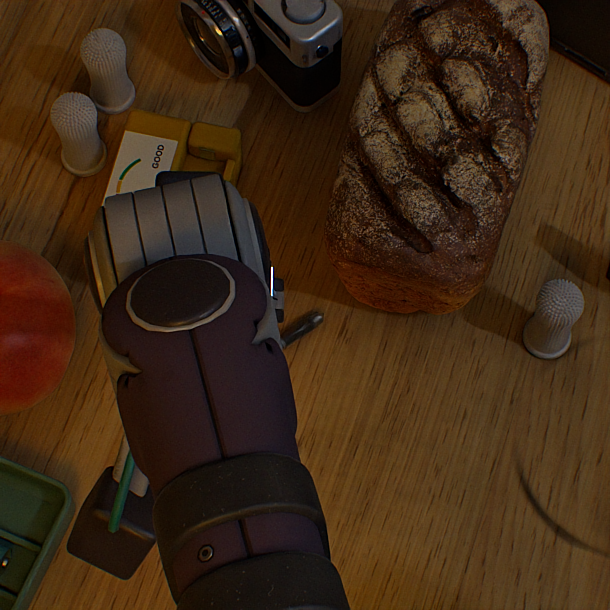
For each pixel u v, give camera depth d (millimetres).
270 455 348
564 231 800
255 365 365
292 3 767
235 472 343
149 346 368
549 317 731
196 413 355
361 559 733
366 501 744
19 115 827
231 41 790
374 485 747
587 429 758
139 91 833
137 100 831
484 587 727
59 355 721
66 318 724
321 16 771
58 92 833
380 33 753
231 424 353
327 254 727
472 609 723
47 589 727
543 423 759
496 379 768
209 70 838
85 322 780
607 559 733
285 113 828
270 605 322
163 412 358
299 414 761
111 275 412
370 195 710
